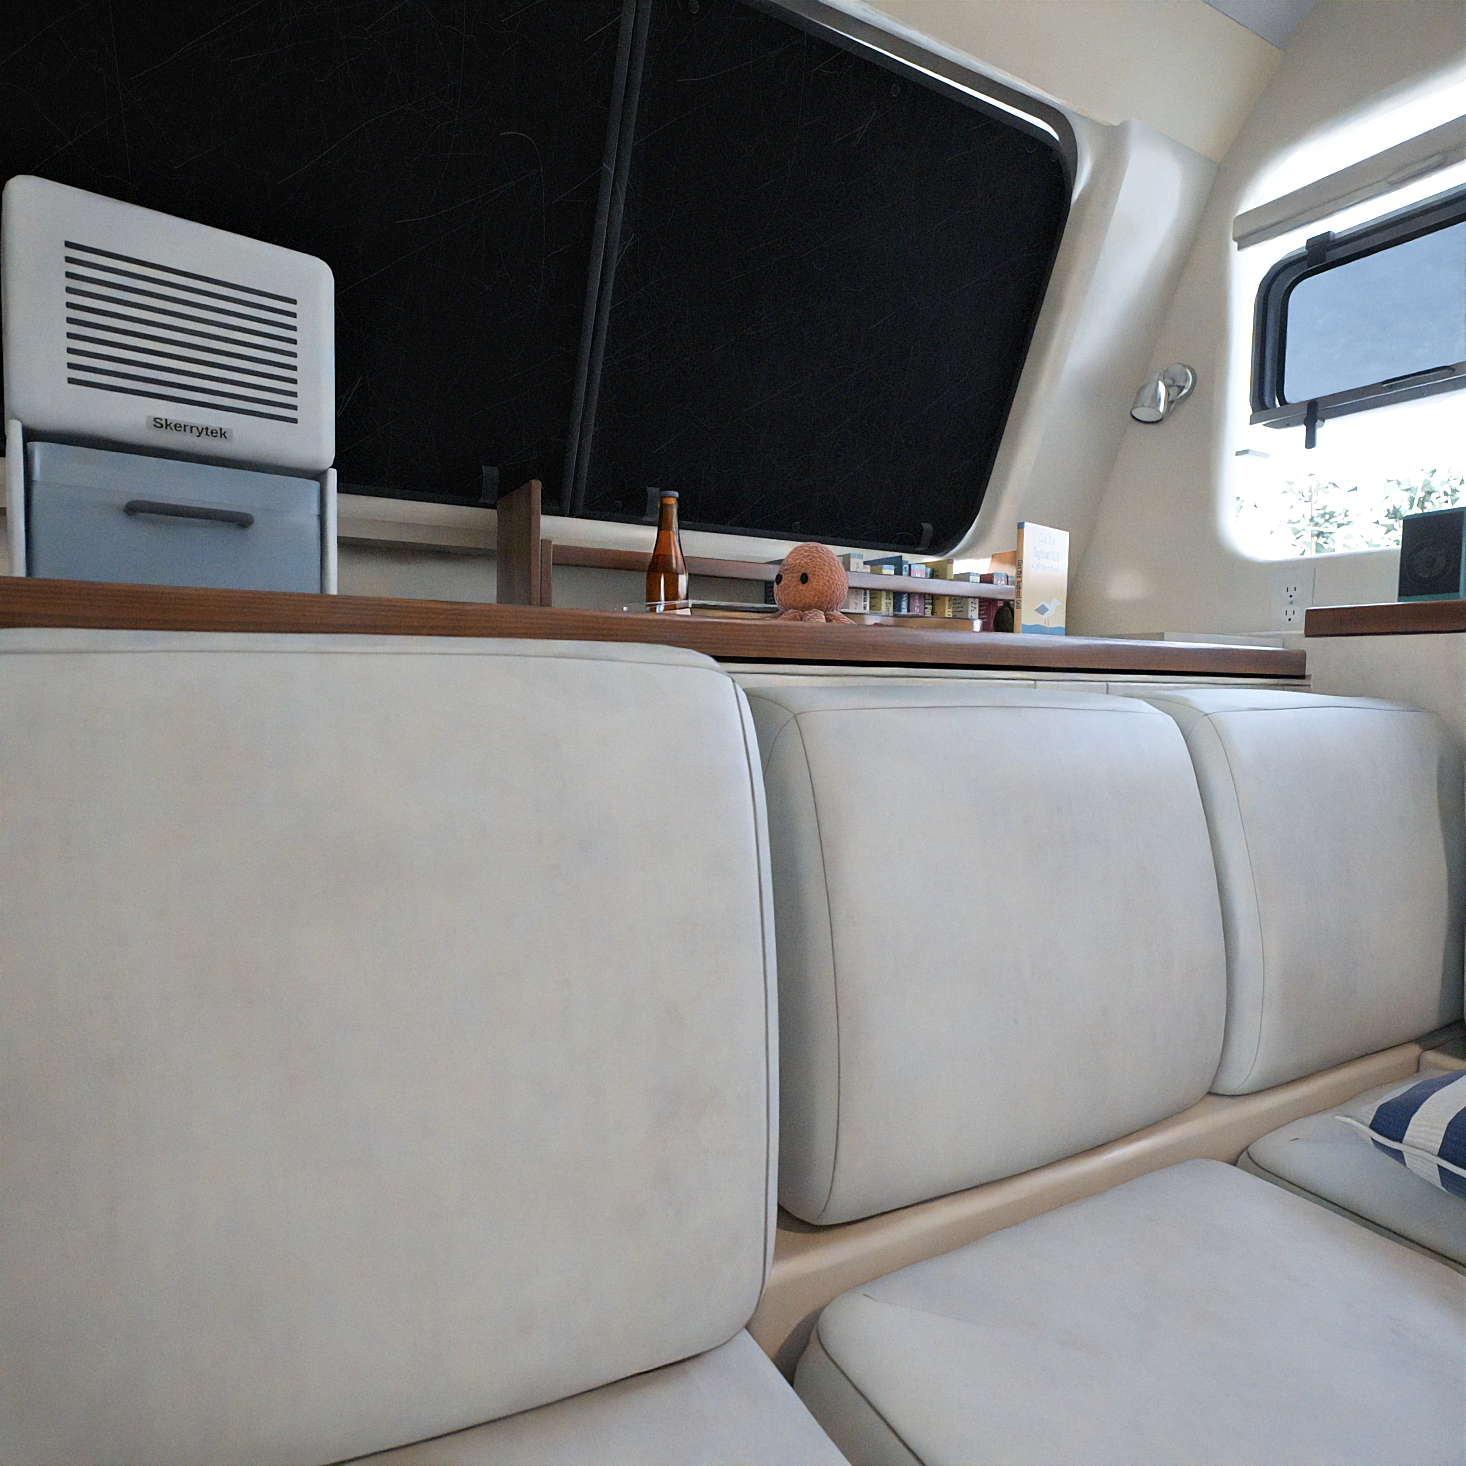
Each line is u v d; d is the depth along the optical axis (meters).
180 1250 0.403
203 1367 0.407
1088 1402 0.512
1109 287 1.650
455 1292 0.445
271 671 0.461
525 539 1.223
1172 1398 0.514
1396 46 1.394
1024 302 1.659
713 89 1.281
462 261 1.233
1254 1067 0.879
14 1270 0.382
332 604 0.677
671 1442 0.473
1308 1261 0.636
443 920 0.458
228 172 1.086
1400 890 0.991
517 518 1.255
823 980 0.639
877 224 1.471
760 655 0.857
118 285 0.699
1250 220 1.527
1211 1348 0.556
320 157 1.118
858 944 0.644
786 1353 0.638
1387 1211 0.734
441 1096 0.446
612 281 1.329
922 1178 0.674
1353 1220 0.747
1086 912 0.757
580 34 1.183
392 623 0.698
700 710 0.533
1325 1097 0.959
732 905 0.511
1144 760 0.829
